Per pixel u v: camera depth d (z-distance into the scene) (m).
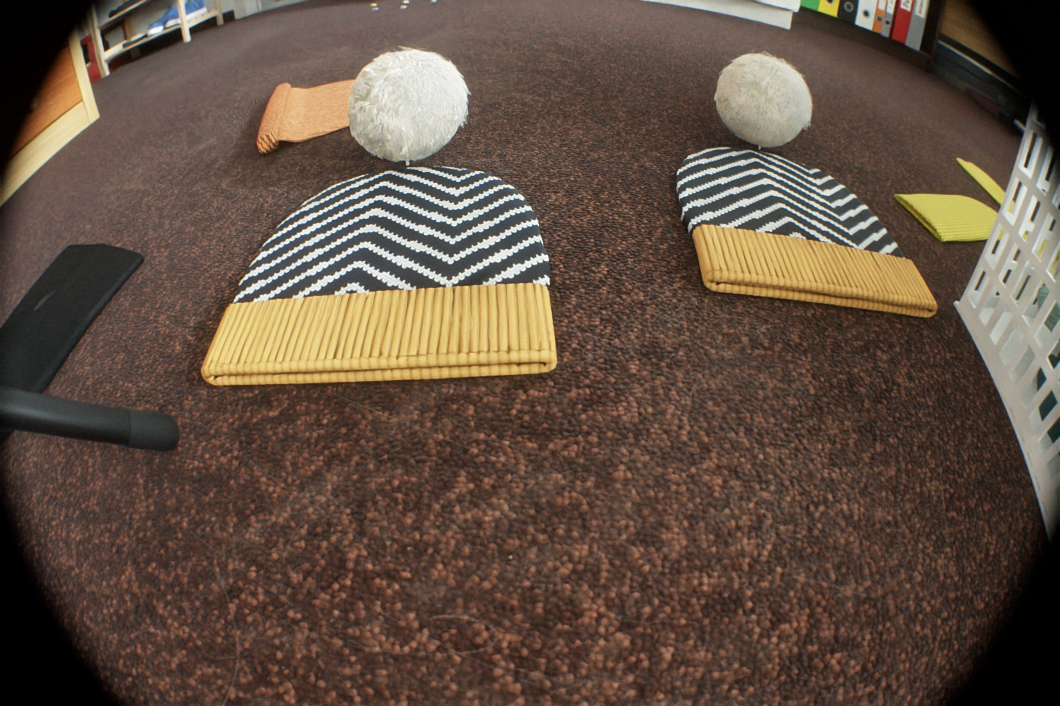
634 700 0.152
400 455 0.227
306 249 0.315
